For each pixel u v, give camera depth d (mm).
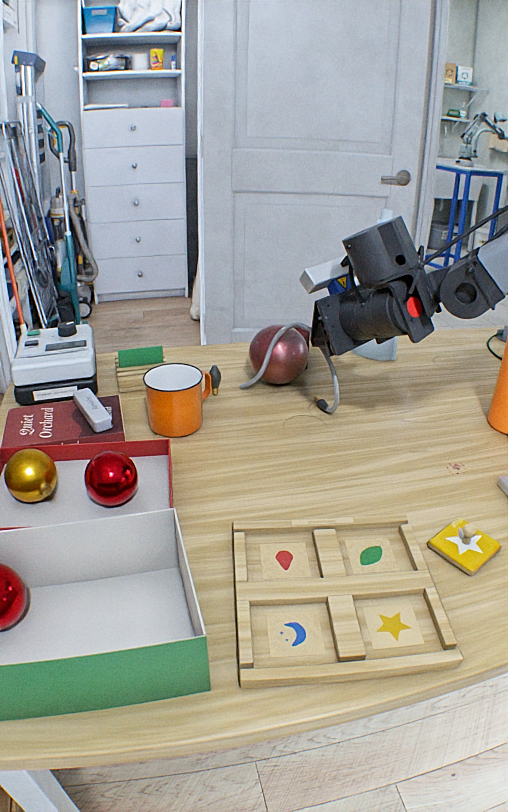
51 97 2974
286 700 409
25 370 773
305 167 2040
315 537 564
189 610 489
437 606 478
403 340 1074
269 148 2002
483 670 431
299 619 478
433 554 561
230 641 462
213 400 843
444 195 4567
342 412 821
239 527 574
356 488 661
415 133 1990
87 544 491
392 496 648
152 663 375
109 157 2900
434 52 1984
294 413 815
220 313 2328
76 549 490
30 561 482
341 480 675
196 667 392
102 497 583
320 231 2179
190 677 397
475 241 4666
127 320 3101
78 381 814
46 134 2852
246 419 797
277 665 434
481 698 1104
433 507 630
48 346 840
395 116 1955
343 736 1039
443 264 4343
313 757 995
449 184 4517
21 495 581
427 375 940
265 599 489
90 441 710
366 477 681
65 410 762
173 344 2810
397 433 773
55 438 699
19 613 439
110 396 802
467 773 941
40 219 2587
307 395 865
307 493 652
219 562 548
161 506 618
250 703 406
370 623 474
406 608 489
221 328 2363
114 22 2558
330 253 2230
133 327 3008
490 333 1131
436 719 1065
